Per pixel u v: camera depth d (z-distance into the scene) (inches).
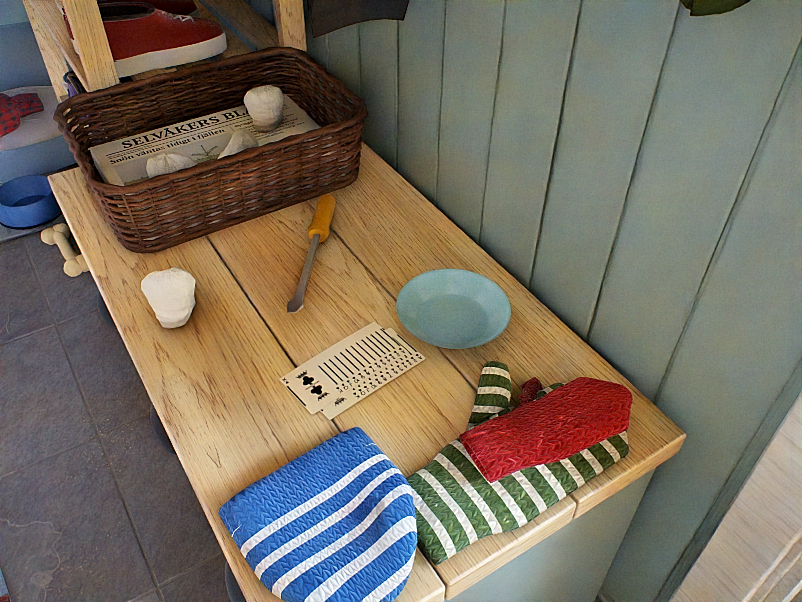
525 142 28.08
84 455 45.65
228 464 24.20
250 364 27.46
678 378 25.53
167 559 40.64
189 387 26.61
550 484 23.19
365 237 33.16
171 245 32.49
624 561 33.26
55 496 43.51
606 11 22.19
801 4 17.07
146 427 47.28
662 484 28.61
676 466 27.44
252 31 43.06
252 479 23.79
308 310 29.63
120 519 42.43
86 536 41.63
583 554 29.17
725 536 25.76
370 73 37.01
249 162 33.58
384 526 21.38
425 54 31.90
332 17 27.25
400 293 29.18
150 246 32.20
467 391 26.57
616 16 21.93
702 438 25.61
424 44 31.67
